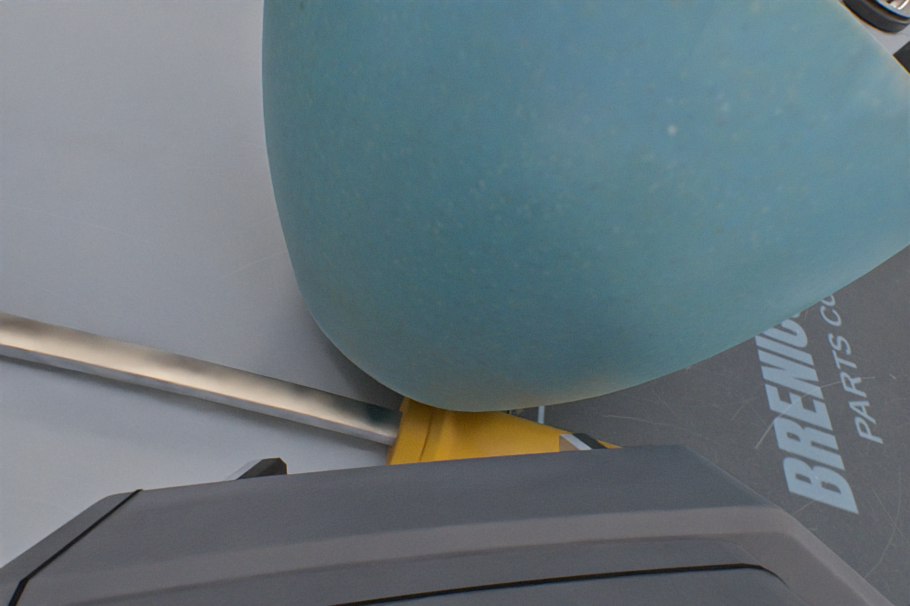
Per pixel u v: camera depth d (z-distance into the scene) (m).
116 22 0.246
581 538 0.063
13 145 0.203
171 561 0.062
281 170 0.130
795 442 0.270
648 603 0.053
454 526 0.064
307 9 0.103
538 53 0.082
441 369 0.135
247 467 0.135
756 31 0.076
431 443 0.168
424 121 0.093
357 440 0.194
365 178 0.106
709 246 0.095
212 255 0.209
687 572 0.058
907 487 0.282
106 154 0.214
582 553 0.062
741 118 0.081
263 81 0.133
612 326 0.110
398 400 0.207
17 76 0.217
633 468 0.079
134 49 0.243
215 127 0.239
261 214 0.225
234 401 0.172
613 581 0.056
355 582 0.059
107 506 0.078
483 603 0.054
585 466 0.080
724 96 0.080
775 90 0.080
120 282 0.192
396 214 0.106
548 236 0.096
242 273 0.209
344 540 0.063
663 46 0.078
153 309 0.191
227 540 0.065
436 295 0.113
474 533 0.063
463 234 0.101
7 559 0.149
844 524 0.256
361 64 0.097
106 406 0.172
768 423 0.270
